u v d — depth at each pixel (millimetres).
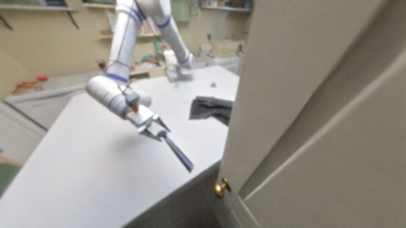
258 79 172
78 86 1314
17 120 1170
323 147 132
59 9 1173
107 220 402
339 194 135
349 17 86
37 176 509
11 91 1200
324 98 120
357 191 120
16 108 1194
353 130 107
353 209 128
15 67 1307
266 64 154
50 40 1381
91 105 924
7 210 418
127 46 578
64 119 793
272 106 168
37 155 585
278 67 142
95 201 443
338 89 109
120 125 758
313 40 107
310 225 186
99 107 905
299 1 106
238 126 258
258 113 195
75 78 1468
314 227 181
